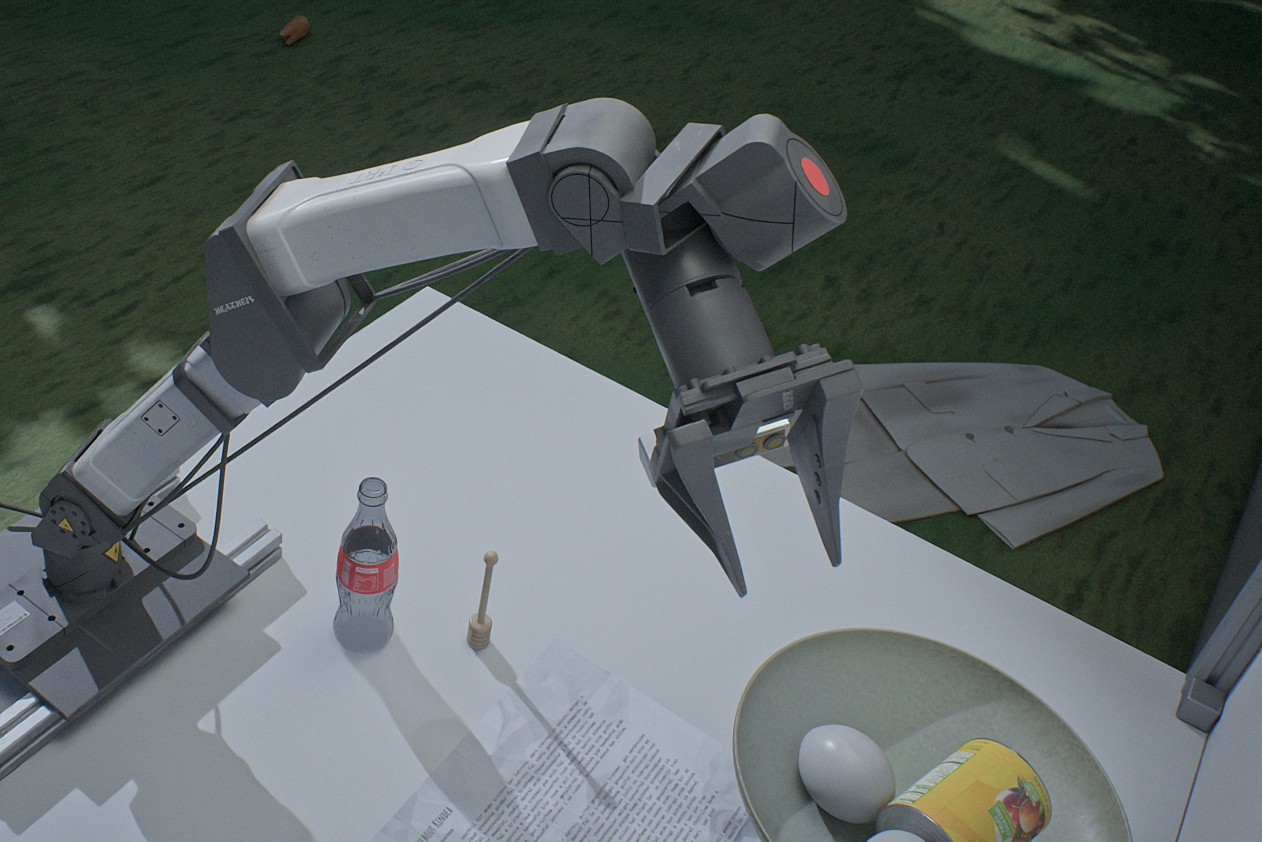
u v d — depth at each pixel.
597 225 0.670
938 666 1.020
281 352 0.784
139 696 1.006
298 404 1.319
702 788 0.978
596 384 1.388
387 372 1.376
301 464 1.244
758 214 0.649
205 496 1.197
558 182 0.663
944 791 0.877
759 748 0.953
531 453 1.285
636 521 1.216
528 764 0.983
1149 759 1.033
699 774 0.988
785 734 0.975
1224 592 2.222
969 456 2.655
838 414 0.637
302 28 4.190
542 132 0.685
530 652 1.074
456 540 1.176
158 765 0.957
